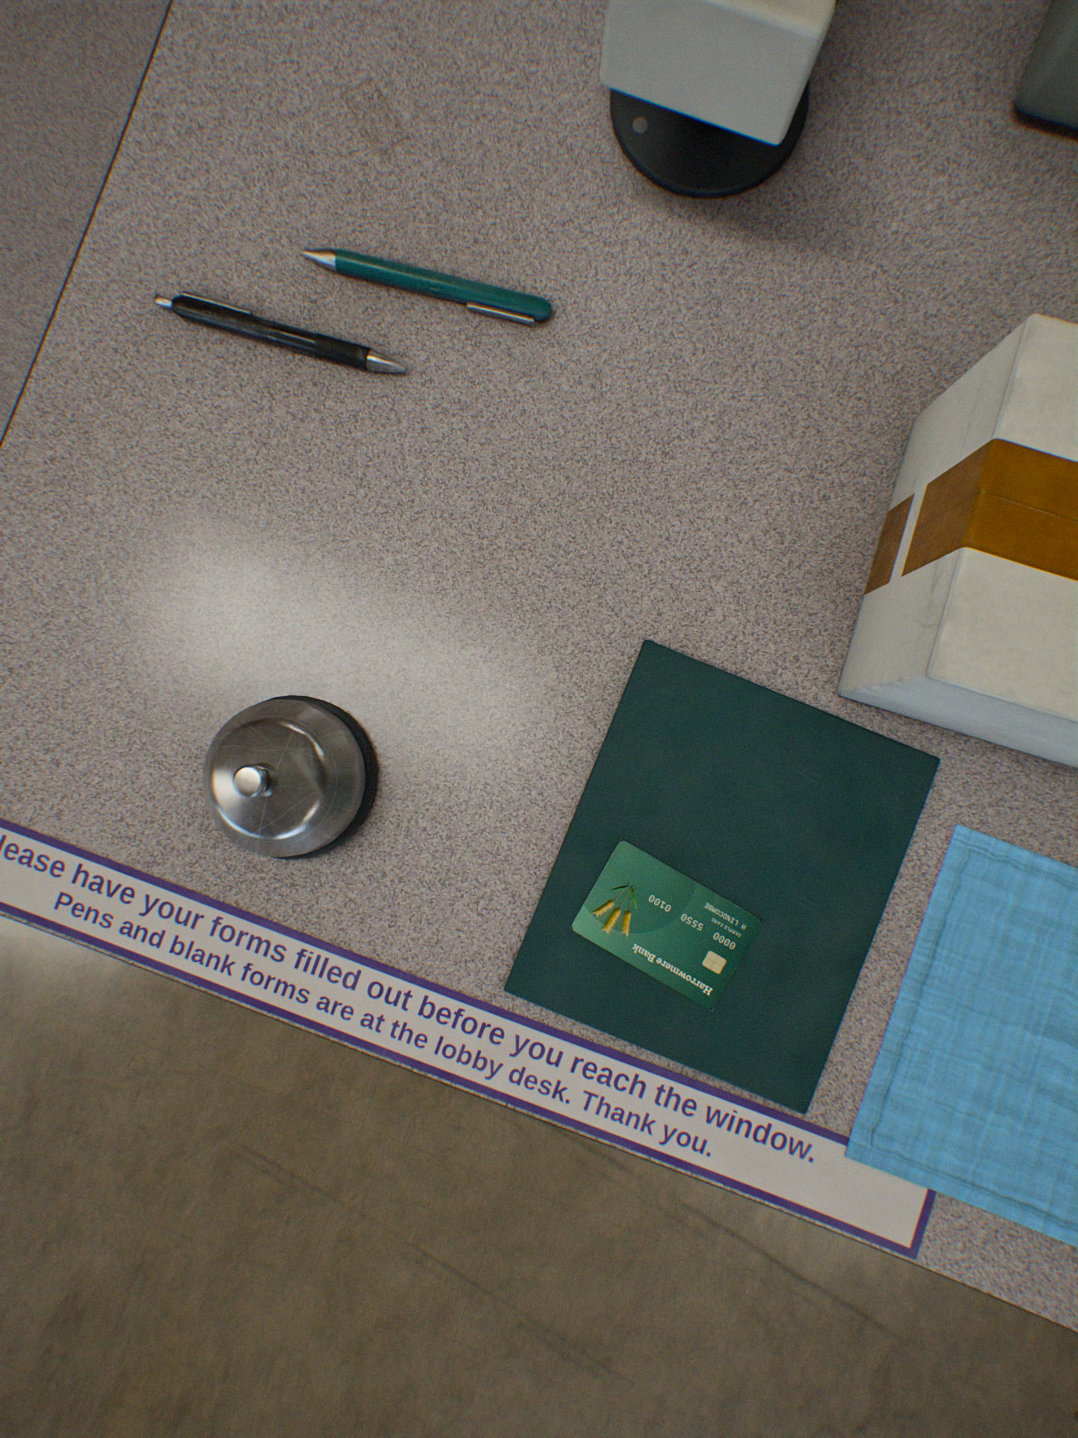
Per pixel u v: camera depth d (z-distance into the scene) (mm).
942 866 403
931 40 429
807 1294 1447
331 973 401
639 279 422
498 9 431
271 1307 1450
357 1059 1475
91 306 422
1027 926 400
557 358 420
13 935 1490
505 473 416
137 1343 1448
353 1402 1440
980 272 421
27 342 607
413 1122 1468
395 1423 1438
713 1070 394
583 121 427
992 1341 1442
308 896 404
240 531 415
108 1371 1445
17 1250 1458
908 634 339
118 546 415
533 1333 1445
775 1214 1455
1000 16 429
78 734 409
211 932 402
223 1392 1442
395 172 426
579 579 413
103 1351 1447
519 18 430
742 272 422
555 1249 1453
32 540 415
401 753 408
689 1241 1453
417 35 430
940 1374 1439
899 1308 1446
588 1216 1457
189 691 410
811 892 399
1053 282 421
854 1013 399
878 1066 397
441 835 405
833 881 399
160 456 417
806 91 421
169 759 408
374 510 415
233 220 425
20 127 617
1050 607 311
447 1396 1440
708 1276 1450
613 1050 398
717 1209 1456
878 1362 1441
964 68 428
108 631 412
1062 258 421
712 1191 1458
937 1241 393
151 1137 1468
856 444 416
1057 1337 1442
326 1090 1472
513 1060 398
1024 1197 393
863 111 427
